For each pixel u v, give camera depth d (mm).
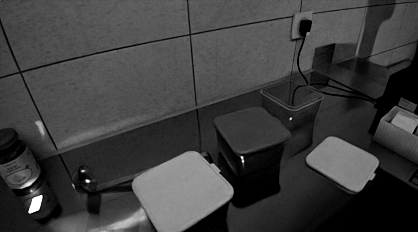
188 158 443
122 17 530
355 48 1050
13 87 480
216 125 523
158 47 606
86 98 576
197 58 678
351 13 921
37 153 574
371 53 1144
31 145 557
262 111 564
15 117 509
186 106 739
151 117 695
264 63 815
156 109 691
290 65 885
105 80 579
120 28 539
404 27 1206
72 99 559
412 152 522
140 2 533
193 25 624
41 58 484
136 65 600
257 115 551
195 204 363
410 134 514
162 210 355
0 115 489
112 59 564
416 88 616
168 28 596
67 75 528
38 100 520
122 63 580
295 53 868
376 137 587
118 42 552
